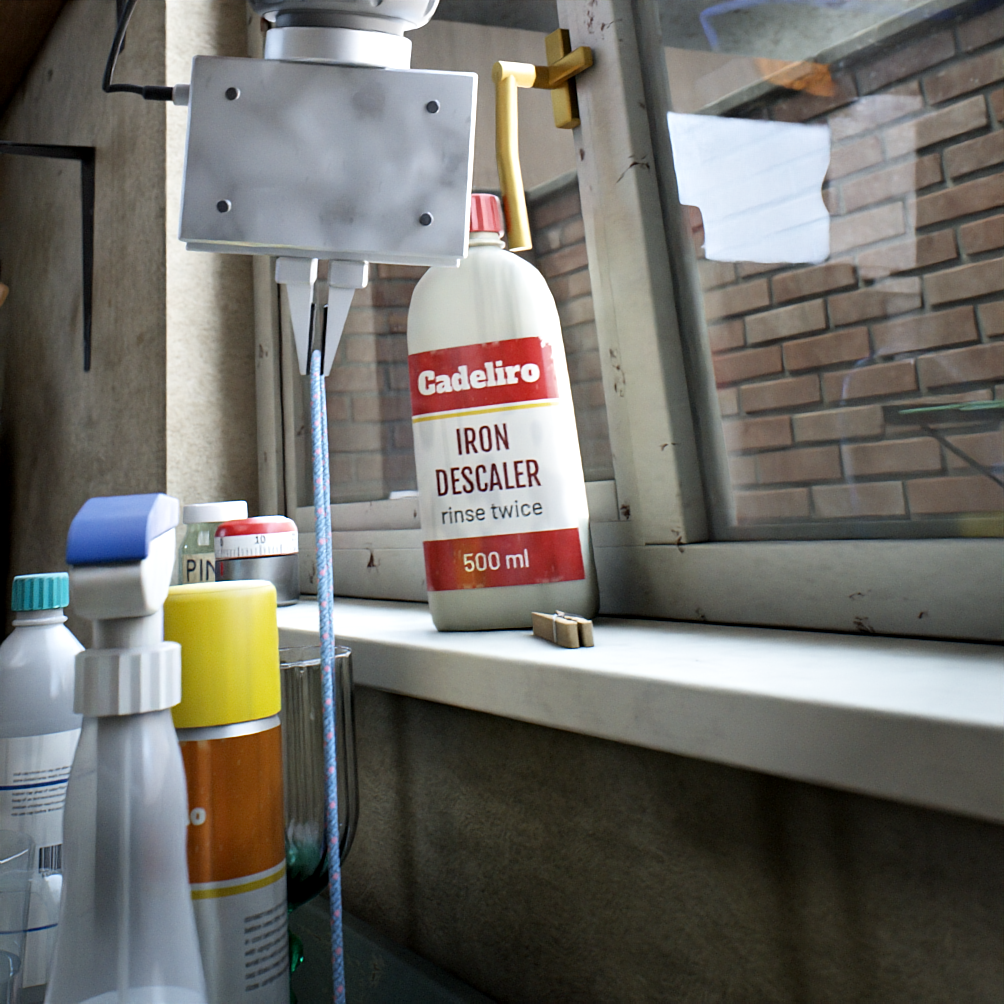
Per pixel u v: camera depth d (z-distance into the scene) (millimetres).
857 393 2421
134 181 1283
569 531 624
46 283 1662
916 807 365
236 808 477
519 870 543
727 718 397
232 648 497
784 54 6386
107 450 1274
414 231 568
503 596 621
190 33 1271
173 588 522
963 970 346
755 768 384
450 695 553
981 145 2221
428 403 666
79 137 1560
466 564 632
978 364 2181
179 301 1168
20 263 1863
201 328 1168
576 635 526
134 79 1327
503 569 625
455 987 547
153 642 397
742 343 2725
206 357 1161
